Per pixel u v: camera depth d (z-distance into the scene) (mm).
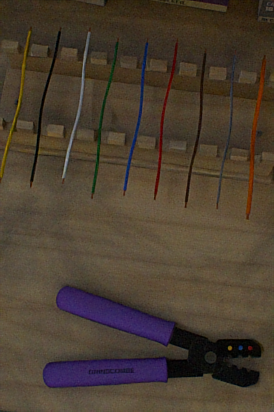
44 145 847
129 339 811
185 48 903
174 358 807
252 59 901
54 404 792
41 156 865
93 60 832
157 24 911
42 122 863
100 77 871
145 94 874
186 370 788
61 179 858
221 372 787
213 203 853
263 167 821
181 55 901
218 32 909
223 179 860
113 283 827
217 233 844
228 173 850
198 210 850
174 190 856
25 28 907
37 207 849
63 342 809
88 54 899
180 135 861
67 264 832
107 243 839
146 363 785
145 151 822
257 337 814
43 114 865
